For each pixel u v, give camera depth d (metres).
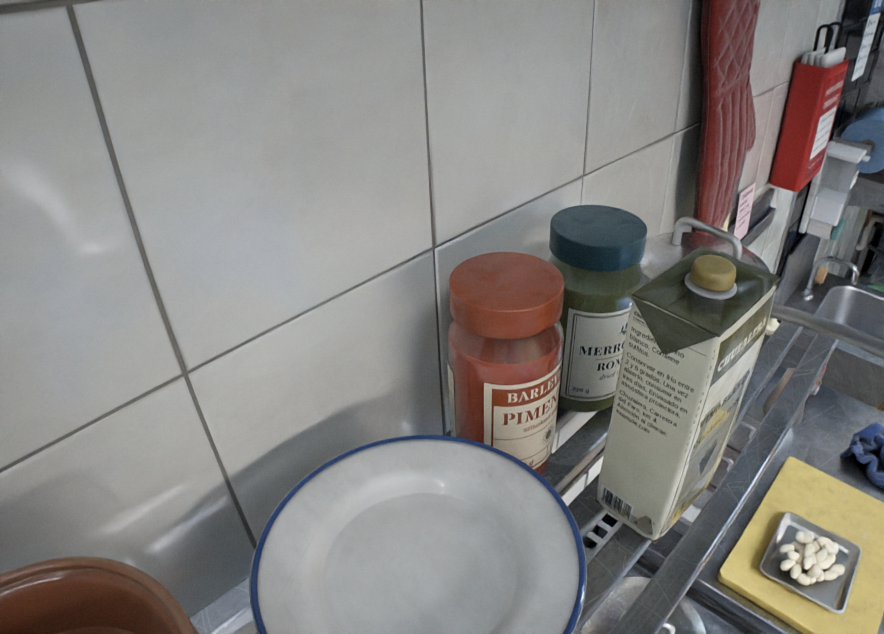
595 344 0.478
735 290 0.334
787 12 0.843
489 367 0.389
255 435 0.384
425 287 0.455
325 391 0.418
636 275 0.462
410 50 0.357
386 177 0.384
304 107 0.319
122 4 0.230
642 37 0.550
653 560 1.015
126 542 0.335
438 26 0.365
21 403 0.261
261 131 0.306
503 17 0.404
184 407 0.334
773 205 1.188
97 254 0.265
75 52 0.224
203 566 0.391
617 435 0.392
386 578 0.323
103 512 0.316
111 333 0.284
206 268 0.313
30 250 0.241
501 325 0.370
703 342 0.310
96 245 0.263
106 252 0.268
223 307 0.330
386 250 0.410
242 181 0.309
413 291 0.447
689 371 0.324
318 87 0.320
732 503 0.433
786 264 1.517
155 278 0.293
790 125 0.999
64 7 0.215
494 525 0.351
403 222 0.411
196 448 0.351
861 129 1.419
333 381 0.420
